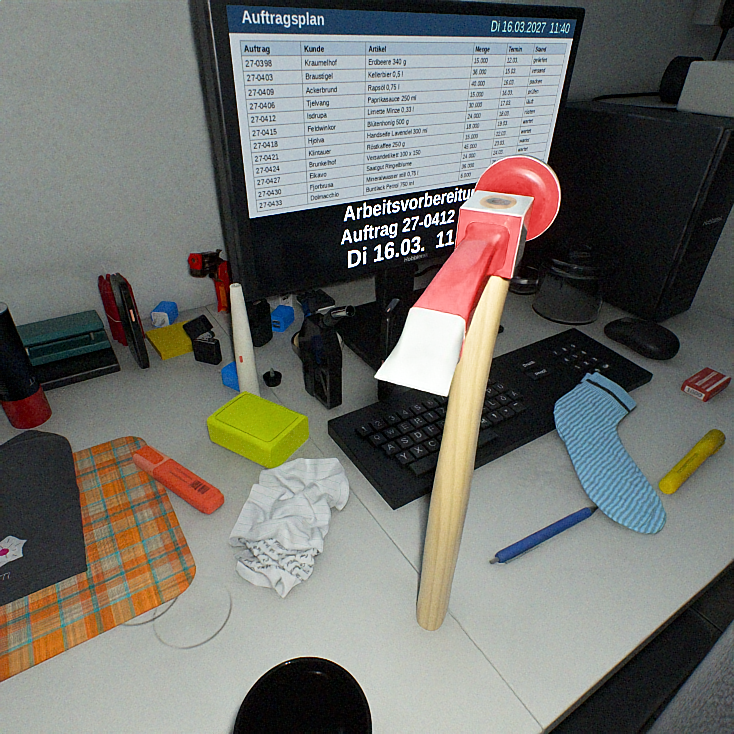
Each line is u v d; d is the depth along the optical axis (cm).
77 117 65.3
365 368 71.9
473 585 44.0
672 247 77.5
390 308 59.0
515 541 47.9
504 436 58.4
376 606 42.3
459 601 42.8
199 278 84.6
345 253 67.9
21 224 67.6
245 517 49.5
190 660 38.4
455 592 43.4
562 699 36.6
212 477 54.0
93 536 47.2
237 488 52.8
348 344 75.7
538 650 39.5
